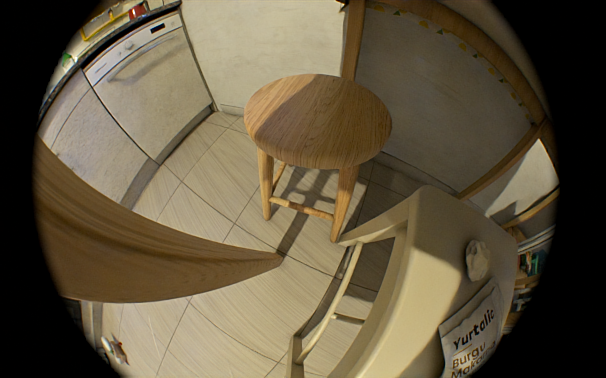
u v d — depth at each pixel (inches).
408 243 4.54
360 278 17.42
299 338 12.74
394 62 12.20
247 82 26.43
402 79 13.38
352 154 6.63
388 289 4.87
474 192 13.82
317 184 25.68
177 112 27.15
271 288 17.48
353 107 8.68
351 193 10.77
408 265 3.90
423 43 7.87
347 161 6.79
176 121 28.01
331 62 16.68
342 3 8.35
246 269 6.65
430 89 11.81
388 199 23.39
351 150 6.68
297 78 11.08
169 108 24.57
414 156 21.55
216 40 18.66
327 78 11.00
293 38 15.42
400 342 2.15
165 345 8.07
